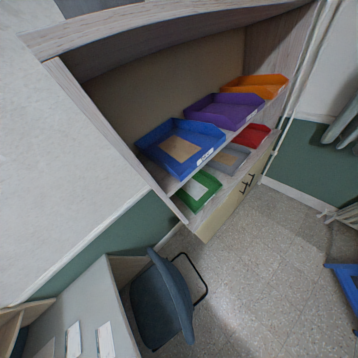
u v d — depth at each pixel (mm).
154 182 272
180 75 477
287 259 943
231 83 704
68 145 357
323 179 882
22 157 290
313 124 711
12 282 412
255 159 718
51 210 410
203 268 1098
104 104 361
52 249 480
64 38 88
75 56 113
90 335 467
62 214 446
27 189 330
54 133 318
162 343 565
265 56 585
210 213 586
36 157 313
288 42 482
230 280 979
